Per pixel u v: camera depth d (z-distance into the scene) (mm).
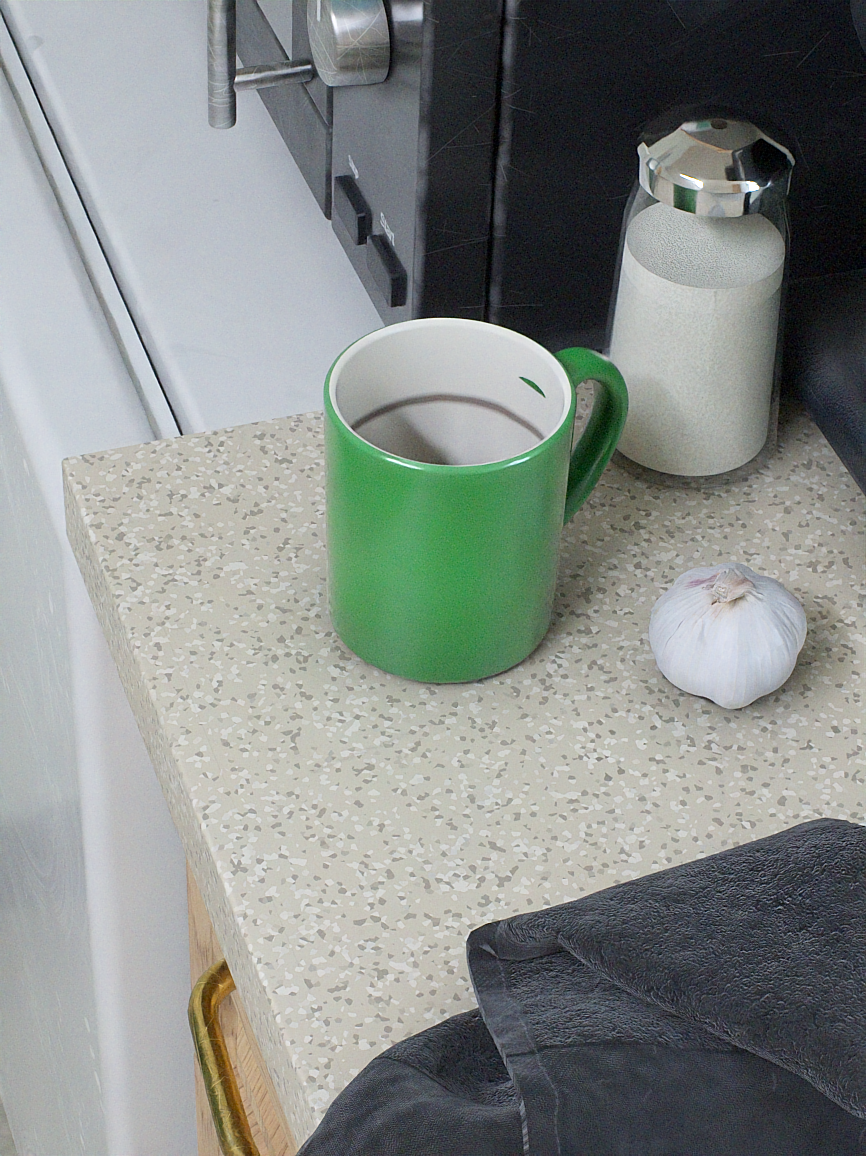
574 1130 770
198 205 1260
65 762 1226
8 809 1478
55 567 1139
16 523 1226
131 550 1000
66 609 1134
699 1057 795
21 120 1321
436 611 929
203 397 1160
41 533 1158
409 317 1133
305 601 984
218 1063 977
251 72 1193
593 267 1139
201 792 915
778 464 1047
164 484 1026
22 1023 1638
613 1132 773
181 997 1295
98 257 1256
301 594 986
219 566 995
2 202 1264
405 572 920
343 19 1075
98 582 1008
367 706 947
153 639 967
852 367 1033
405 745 934
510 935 836
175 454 1039
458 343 950
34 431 1152
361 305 1209
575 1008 809
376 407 956
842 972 792
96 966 1274
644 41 1074
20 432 1163
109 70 1340
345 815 910
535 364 939
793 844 833
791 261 1171
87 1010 1329
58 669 1189
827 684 962
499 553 917
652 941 813
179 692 949
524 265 1127
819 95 1119
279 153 1292
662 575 1000
